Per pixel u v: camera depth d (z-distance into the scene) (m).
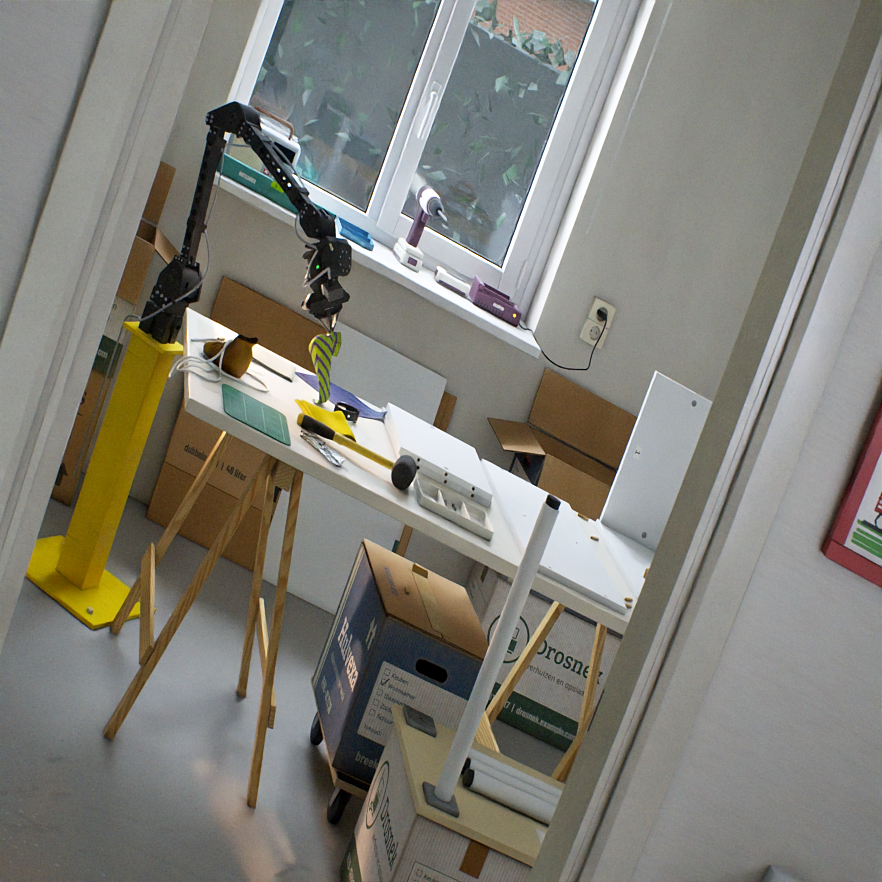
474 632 5.113
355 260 6.208
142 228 6.215
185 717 5.150
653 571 2.766
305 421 4.846
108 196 2.452
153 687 5.209
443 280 6.438
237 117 5.265
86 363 2.654
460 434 6.565
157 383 5.437
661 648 2.690
